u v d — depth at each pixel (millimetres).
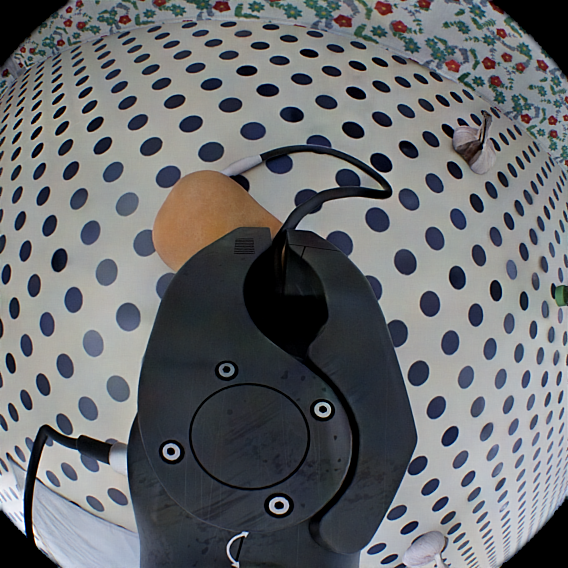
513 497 194
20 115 205
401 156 229
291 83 231
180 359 62
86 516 155
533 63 127
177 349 64
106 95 216
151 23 233
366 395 59
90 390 182
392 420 54
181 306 75
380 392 59
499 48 151
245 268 92
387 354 68
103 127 210
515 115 253
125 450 63
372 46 255
